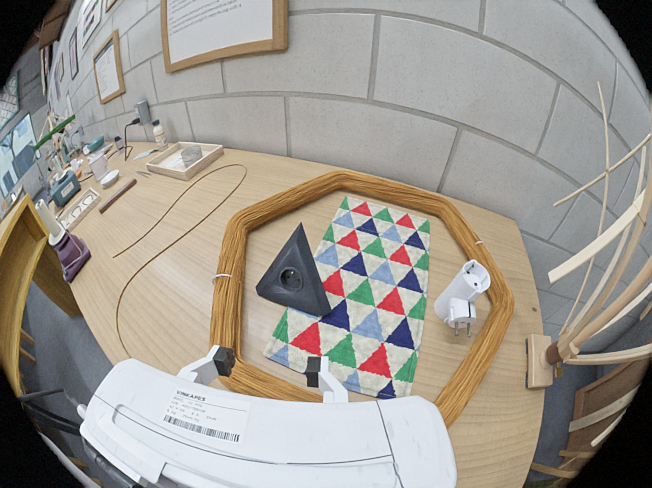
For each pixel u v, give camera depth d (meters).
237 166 0.551
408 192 0.425
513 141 0.330
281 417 0.078
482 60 0.259
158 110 0.627
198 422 0.065
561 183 0.311
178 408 0.069
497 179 0.403
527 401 0.150
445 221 0.400
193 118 0.605
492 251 0.361
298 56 0.390
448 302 0.248
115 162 0.656
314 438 0.068
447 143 0.408
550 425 0.385
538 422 0.114
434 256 0.353
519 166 0.355
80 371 0.548
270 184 0.489
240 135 0.594
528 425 0.119
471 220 0.426
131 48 0.432
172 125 0.657
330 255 0.347
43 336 0.504
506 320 0.223
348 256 0.346
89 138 1.098
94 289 0.254
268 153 0.605
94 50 0.433
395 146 0.464
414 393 0.201
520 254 0.355
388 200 0.460
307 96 0.457
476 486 0.078
